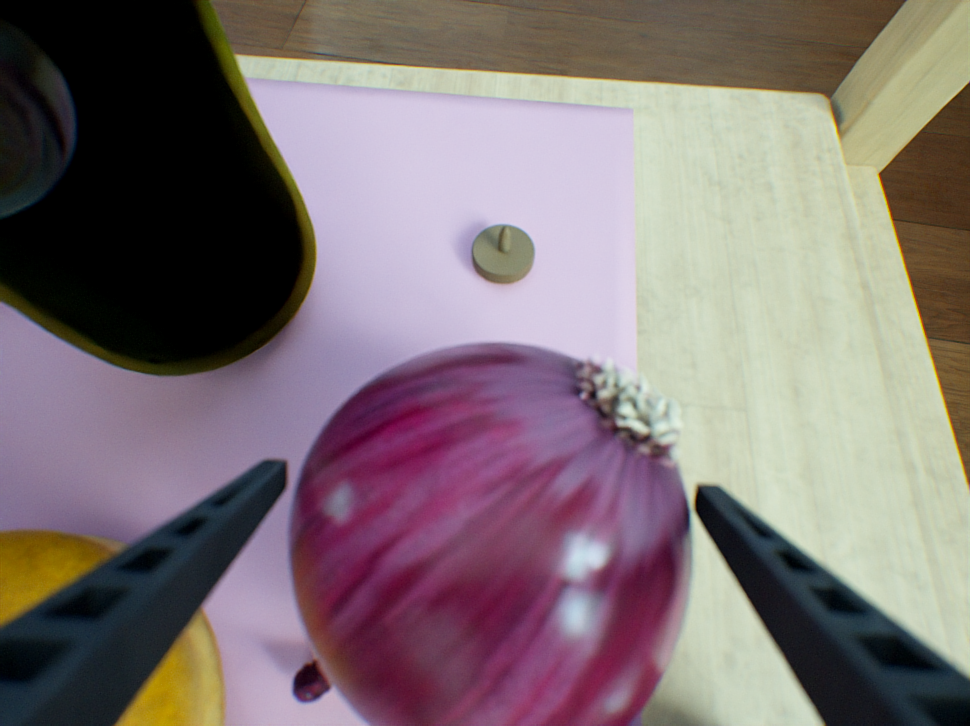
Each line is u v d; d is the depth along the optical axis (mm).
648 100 215
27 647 52
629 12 945
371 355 166
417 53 898
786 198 194
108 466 152
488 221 188
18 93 71
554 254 183
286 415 158
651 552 77
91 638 52
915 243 736
